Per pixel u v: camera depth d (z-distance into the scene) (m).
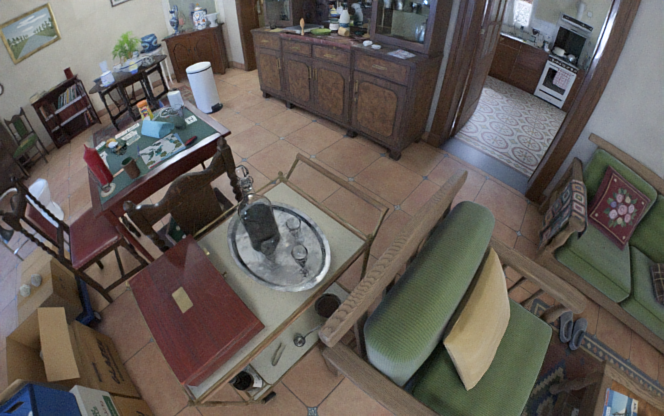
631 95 0.942
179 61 3.403
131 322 1.153
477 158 2.318
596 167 1.206
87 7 1.904
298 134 2.467
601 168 1.180
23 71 1.553
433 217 0.705
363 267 0.903
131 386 0.880
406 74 1.644
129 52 2.085
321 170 0.892
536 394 0.943
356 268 1.516
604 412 0.496
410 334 0.522
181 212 0.737
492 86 3.850
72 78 2.213
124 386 0.823
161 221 1.689
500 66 3.966
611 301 1.007
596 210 1.155
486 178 2.121
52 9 1.471
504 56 3.794
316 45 2.010
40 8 1.310
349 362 0.650
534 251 1.596
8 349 0.415
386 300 0.618
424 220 0.647
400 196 1.930
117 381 0.801
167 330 0.495
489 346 0.645
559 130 1.648
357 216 1.788
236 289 0.668
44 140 2.318
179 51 3.276
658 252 0.967
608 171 1.119
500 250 0.912
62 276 0.956
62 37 1.839
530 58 3.471
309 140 2.398
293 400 1.004
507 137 2.655
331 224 0.837
